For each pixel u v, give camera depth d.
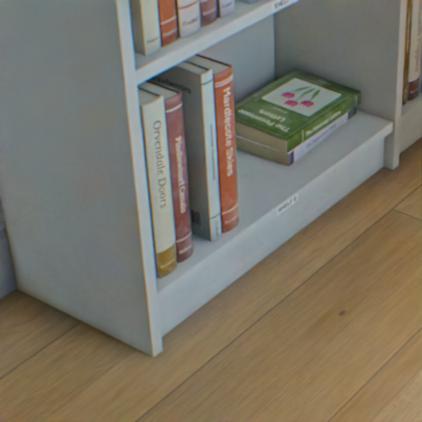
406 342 1.498
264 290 1.577
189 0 1.299
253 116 1.713
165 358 1.449
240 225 1.548
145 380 1.413
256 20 1.403
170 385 1.408
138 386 1.403
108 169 1.315
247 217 1.566
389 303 1.566
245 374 1.431
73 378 1.410
